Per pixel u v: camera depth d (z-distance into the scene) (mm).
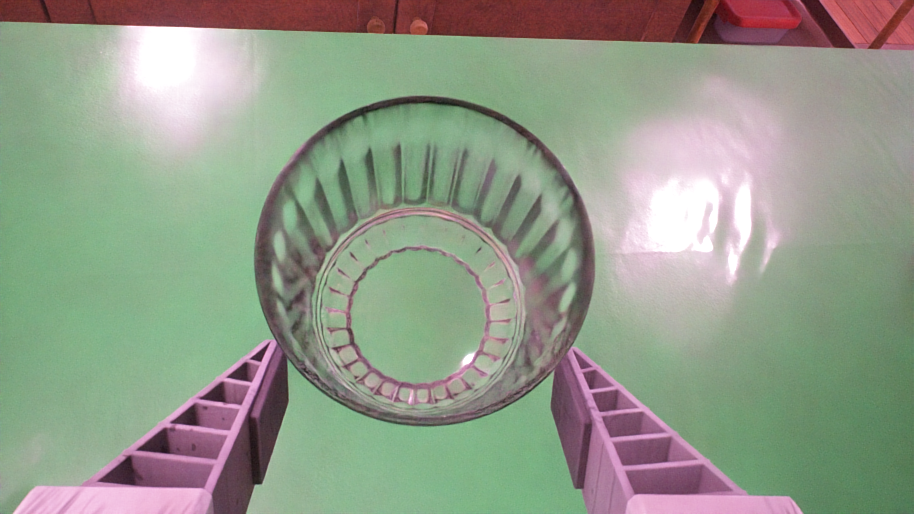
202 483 128
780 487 582
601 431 142
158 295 591
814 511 574
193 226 637
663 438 142
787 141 844
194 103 724
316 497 517
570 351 175
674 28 1188
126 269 601
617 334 644
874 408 642
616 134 802
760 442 603
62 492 113
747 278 708
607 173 763
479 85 812
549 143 775
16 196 625
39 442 508
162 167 670
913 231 788
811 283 718
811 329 684
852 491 590
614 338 640
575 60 869
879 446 620
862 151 856
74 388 535
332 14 1057
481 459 554
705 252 719
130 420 528
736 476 581
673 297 679
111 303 580
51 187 636
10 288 573
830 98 909
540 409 588
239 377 161
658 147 801
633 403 154
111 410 530
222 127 711
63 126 679
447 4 1079
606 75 861
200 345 571
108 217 628
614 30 1178
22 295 572
